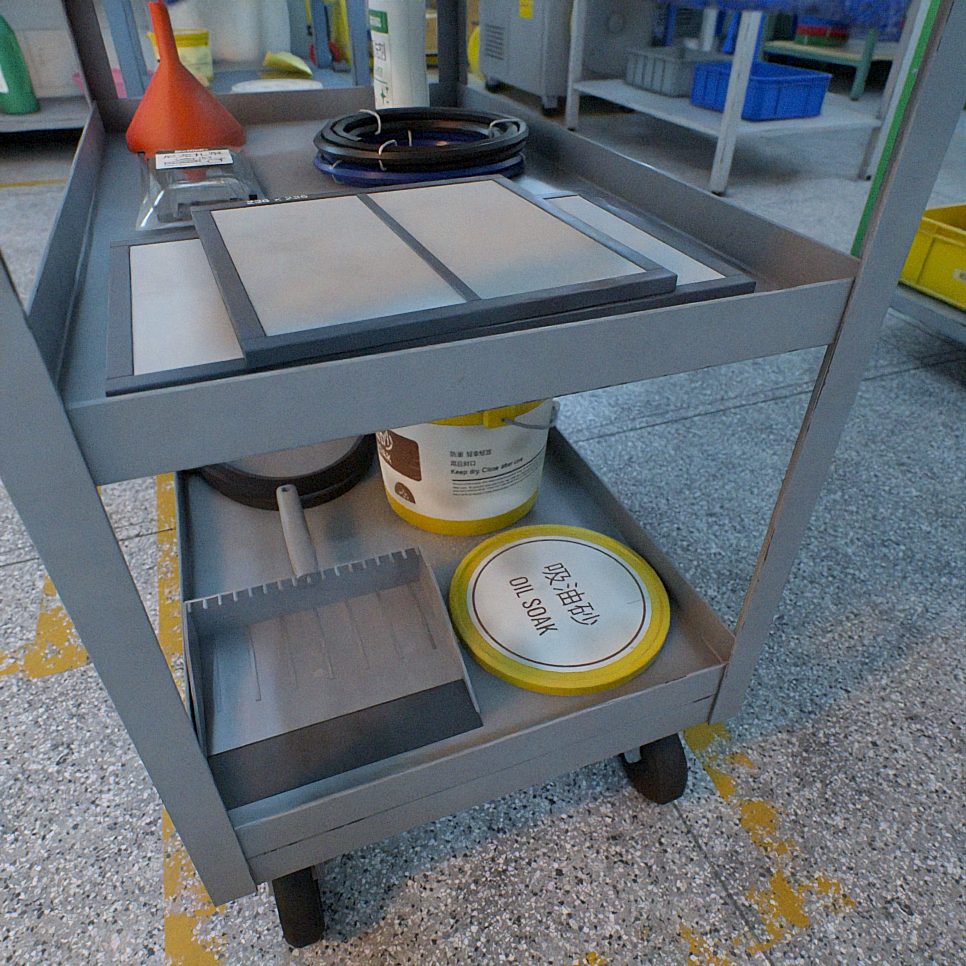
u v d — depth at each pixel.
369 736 0.550
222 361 0.330
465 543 0.733
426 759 0.539
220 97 0.833
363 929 0.607
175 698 0.369
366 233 0.450
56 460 0.275
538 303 0.367
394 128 0.734
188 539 0.735
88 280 0.460
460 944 0.598
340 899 0.626
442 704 0.572
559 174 0.682
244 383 0.288
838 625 0.883
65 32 2.829
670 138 3.129
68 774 0.718
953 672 0.827
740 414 1.281
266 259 0.412
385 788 0.494
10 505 1.061
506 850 0.661
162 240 0.463
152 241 0.462
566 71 3.333
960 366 1.434
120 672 0.346
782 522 0.477
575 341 0.335
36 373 0.254
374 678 0.593
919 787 0.713
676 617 0.654
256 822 0.464
